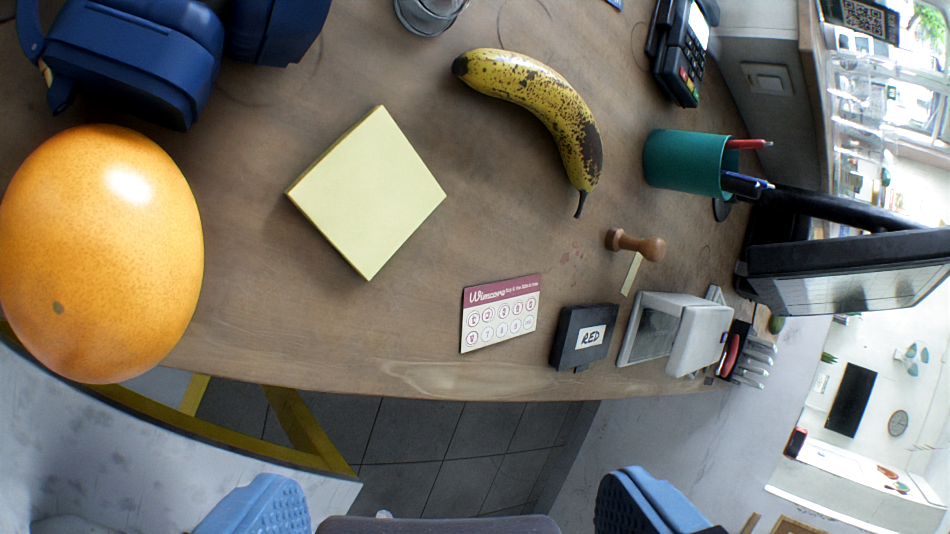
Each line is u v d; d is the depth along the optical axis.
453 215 0.308
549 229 0.378
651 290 0.540
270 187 0.222
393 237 0.270
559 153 0.365
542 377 0.424
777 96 0.550
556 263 0.395
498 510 2.072
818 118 0.493
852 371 3.075
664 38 0.420
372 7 0.231
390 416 1.463
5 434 0.164
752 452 1.574
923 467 1.987
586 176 0.355
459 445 1.732
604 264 0.448
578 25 0.346
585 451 2.214
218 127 0.194
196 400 0.880
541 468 2.220
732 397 1.735
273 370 0.245
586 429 2.247
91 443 0.239
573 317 0.407
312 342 0.259
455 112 0.289
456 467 1.756
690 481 1.746
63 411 0.219
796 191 0.541
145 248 0.114
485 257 0.337
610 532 0.105
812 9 0.372
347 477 0.442
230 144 0.201
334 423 1.319
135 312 0.113
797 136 0.625
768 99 0.573
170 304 0.128
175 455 0.299
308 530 0.112
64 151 0.093
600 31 0.367
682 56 0.409
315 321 0.258
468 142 0.302
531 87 0.283
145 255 0.114
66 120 0.134
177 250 0.129
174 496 0.299
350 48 0.230
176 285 0.130
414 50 0.257
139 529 0.270
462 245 0.320
